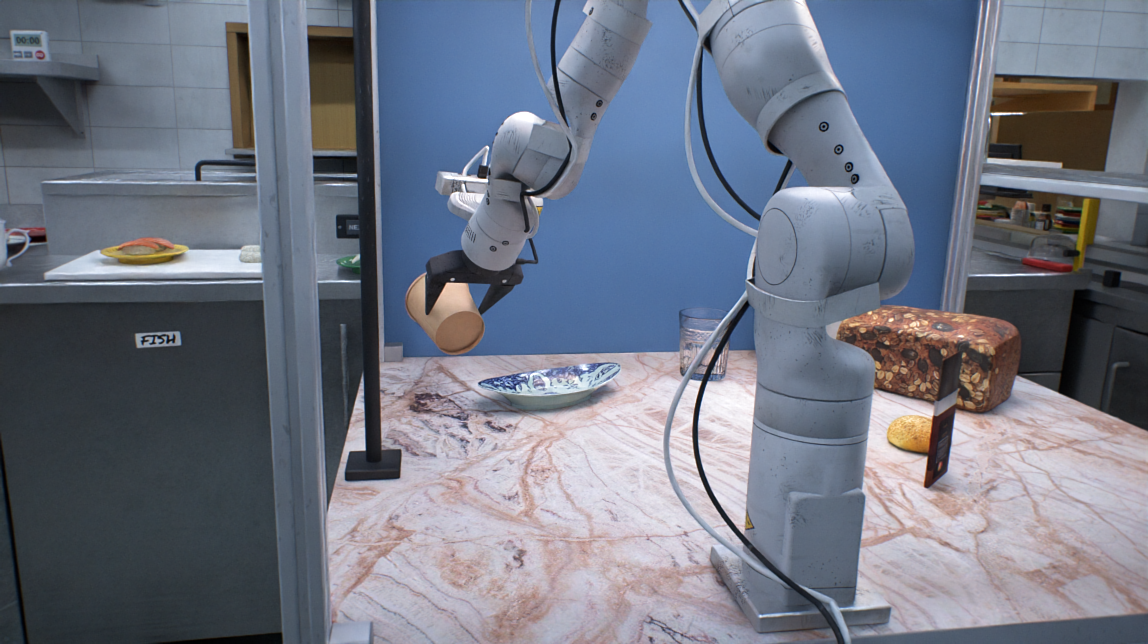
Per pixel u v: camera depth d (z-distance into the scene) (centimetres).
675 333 146.5
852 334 129.1
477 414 113.2
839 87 68.9
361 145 85.9
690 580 73.1
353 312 153.6
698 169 140.6
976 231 264.5
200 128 208.3
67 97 196.3
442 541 78.8
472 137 133.4
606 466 97.0
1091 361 179.8
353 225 175.7
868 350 127.7
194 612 160.7
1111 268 205.7
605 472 95.3
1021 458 102.5
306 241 52.2
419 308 117.4
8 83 198.5
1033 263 184.1
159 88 204.6
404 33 128.3
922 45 142.2
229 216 173.2
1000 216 388.7
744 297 69.7
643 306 144.4
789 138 71.0
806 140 69.7
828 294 62.5
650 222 141.3
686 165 140.2
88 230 168.9
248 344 151.4
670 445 103.9
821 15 138.3
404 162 132.6
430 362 137.0
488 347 141.5
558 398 114.9
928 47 142.5
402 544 78.0
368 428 92.7
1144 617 70.0
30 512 150.9
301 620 58.4
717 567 74.4
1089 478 97.0
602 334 144.3
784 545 66.4
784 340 63.7
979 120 144.5
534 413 114.1
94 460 151.0
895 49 141.6
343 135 224.7
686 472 95.9
